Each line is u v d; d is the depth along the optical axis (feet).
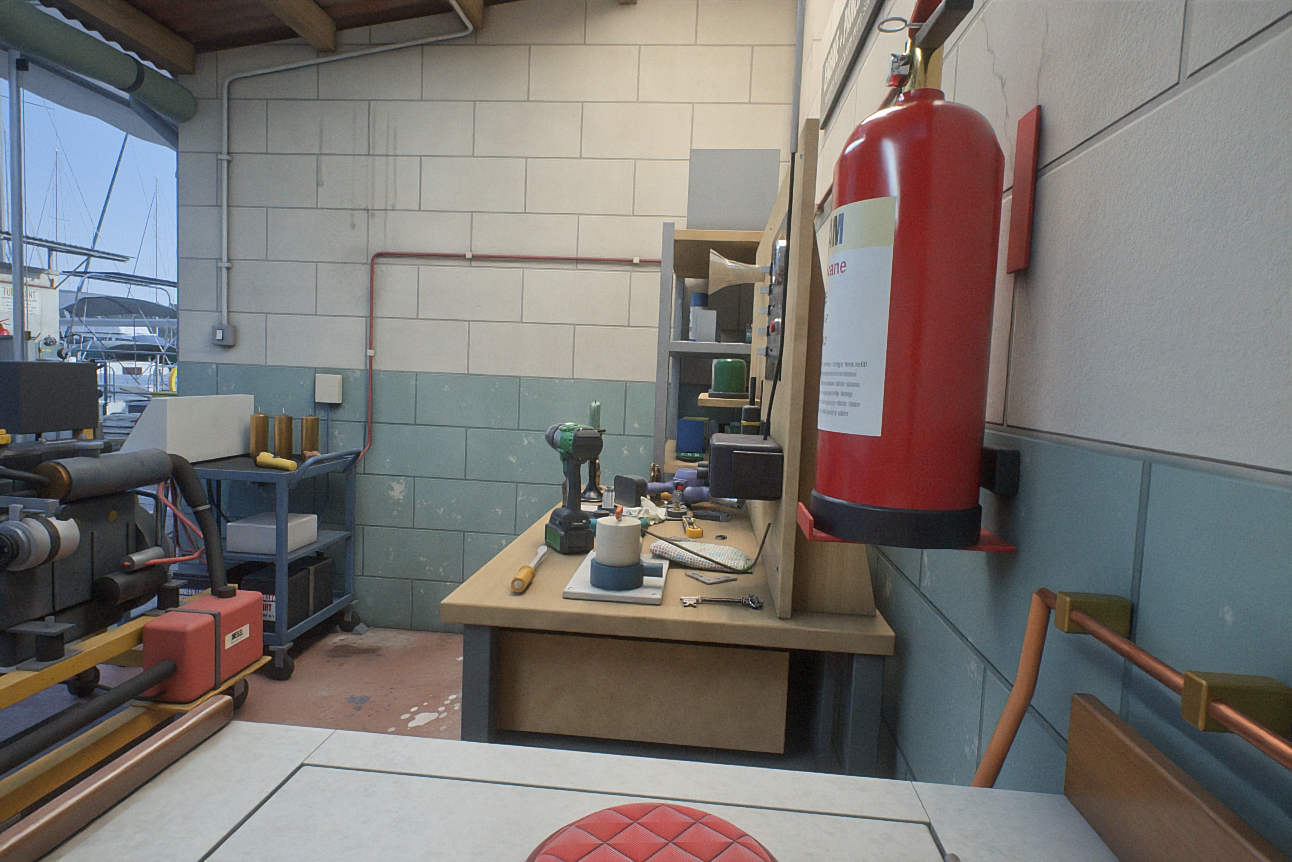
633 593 3.381
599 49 9.646
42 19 7.697
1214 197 1.339
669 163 9.663
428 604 10.394
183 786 1.459
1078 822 1.466
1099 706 1.477
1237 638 1.228
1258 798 1.166
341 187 10.097
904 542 2.012
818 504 2.200
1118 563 1.589
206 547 7.494
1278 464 1.158
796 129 3.117
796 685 4.190
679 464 7.029
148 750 1.470
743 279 5.189
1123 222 1.635
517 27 9.726
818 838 1.374
